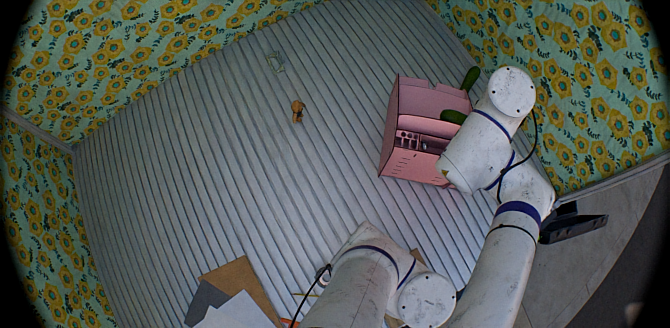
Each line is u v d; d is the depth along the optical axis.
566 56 0.759
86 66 0.844
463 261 1.019
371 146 1.129
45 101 0.792
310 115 1.162
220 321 0.930
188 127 1.149
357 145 1.130
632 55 0.492
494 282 0.371
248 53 1.245
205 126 1.150
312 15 1.310
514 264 0.386
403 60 1.237
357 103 1.177
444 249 1.022
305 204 1.069
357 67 1.238
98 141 1.132
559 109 0.899
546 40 0.812
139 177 1.088
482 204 1.067
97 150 1.119
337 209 1.064
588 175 0.858
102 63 0.894
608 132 0.700
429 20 1.307
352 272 0.587
